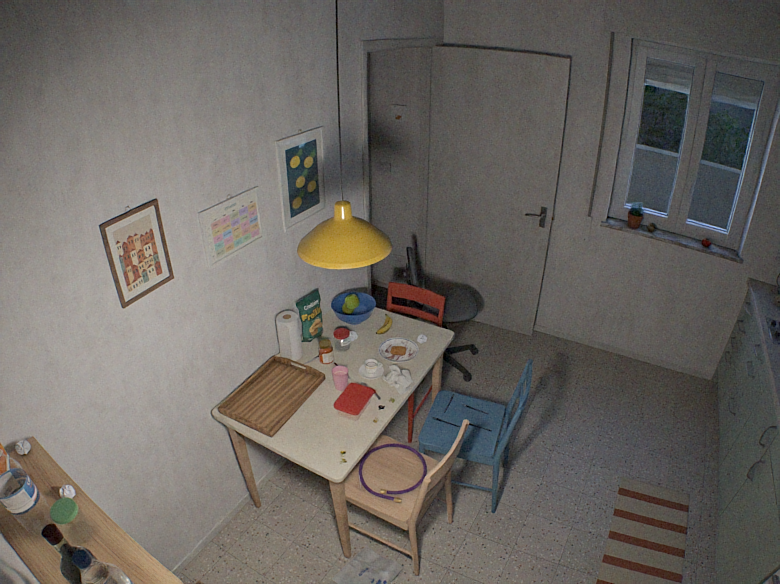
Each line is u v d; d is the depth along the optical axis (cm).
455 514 241.0
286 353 230.7
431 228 372.5
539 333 381.1
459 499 249.4
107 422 153.4
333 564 214.6
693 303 307.7
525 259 348.2
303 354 238.0
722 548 184.9
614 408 305.6
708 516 223.1
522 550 219.9
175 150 154.1
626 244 315.9
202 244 178.3
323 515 239.8
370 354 238.6
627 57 257.5
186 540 204.8
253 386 215.8
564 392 321.3
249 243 200.5
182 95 148.9
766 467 171.4
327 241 150.9
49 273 121.9
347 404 199.1
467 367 346.0
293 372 225.0
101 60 116.5
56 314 127.1
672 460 262.3
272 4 169.8
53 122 109.7
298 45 191.6
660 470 256.7
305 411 204.2
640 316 334.0
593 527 228.0
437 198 357.7
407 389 215.7
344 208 152.1
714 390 313.9
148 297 160.7
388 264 428.6
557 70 274.1
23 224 110.1
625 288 330.7
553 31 272.4
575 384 328.0
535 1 267.6
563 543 221.4
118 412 157.6
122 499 164.7
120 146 133.5
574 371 340.1
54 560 88.7
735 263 279.0
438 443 227.6
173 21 133.9
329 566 213.5
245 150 184.7
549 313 372.2
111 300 146.1
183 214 165.9
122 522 165.8
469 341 372.6
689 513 227.1
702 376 325.8
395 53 332.0
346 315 249.7
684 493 239.2
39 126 106.1
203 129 162.4
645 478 252.9
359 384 209.6
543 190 317.4
